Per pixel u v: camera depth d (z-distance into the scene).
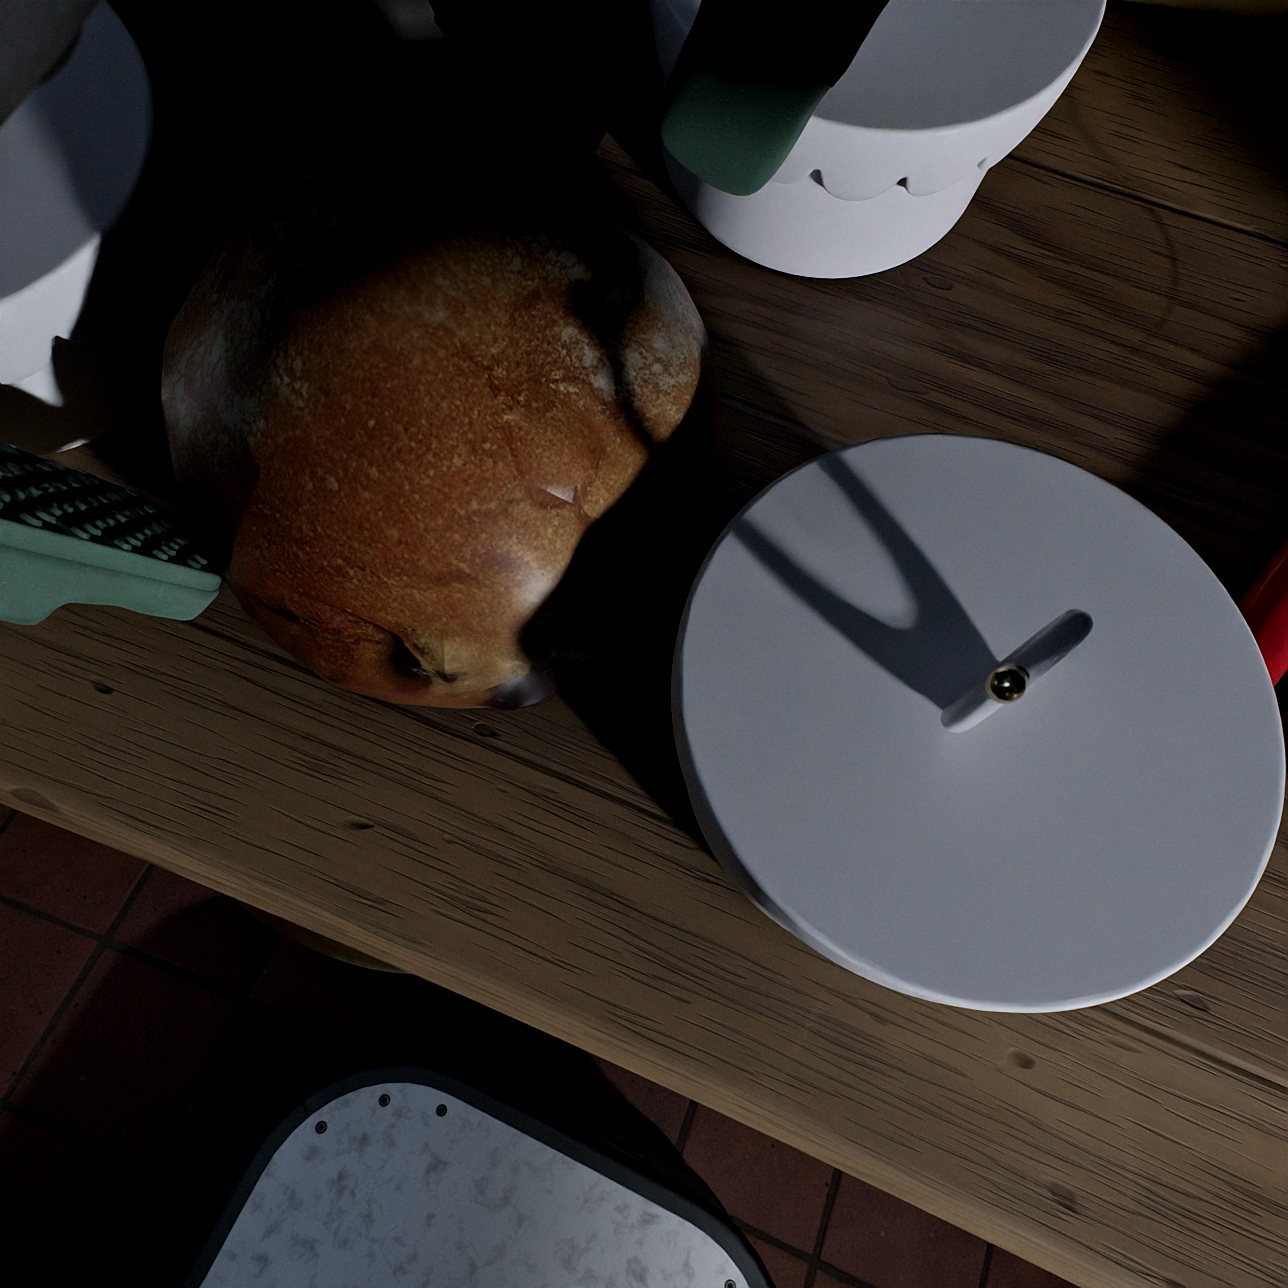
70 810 0.172
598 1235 0.716
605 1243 0.715
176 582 0.154
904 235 0.211
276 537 0.145
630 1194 0.726
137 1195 0.932
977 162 0.190
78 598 0.139
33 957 0.994
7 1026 0.972
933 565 0.148
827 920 0.128
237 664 0.182
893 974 0.127
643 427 0.155
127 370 0.185
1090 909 0.131
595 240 0.152
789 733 0.137
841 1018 0.168
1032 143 0.241
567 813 0.177
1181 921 0.132
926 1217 0.970
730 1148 0.977
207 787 0.174
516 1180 0.724
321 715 0.180
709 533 0.199
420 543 0.140
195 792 0.173
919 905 0.130
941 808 0.135
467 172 0.152
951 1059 0.167
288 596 0.150
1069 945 0.130
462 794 0.177
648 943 0.170
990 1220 0.160
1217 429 0.216
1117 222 0.234
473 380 0.138
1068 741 0.139
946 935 0.129
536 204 0.151
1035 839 0.134
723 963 0.170
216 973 0.999
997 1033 0.169
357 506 0.139
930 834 0.133
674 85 0.168
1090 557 0.150
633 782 0.180
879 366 0.216
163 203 0.170
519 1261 0.708
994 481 0.154
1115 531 0.152
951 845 0.133
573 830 0.176
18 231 0.156
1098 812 0.136
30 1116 0.949
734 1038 0.166
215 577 0.162
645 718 0.184
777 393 0.212
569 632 0.156
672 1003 0.167
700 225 0.226
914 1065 0.166
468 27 0.141
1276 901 0.181
